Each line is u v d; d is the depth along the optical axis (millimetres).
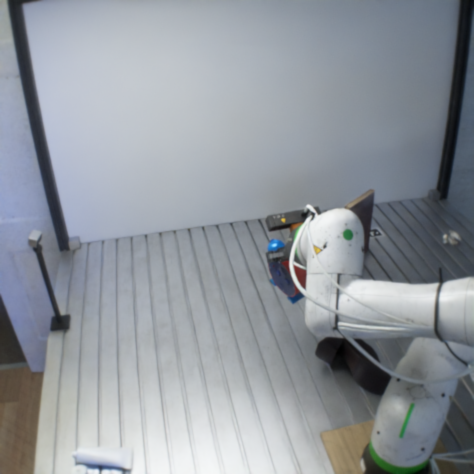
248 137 1812
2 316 2923
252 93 1726
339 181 1986
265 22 1601
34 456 2089
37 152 1636
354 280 883
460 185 2558
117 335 1480
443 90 1858
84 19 1478
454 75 1816
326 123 1842
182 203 1899
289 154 1880
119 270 1742
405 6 1652
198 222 1957
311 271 909
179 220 1935
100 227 1881
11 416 2281
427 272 1666
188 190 1876
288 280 1220
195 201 1906
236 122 1772
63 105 1611
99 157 1736
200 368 1365
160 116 1704
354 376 1269
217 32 1589
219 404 1242
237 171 1875
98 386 1305
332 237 890
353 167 1965
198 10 1538
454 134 1934
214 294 1616
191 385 1298
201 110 1723
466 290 733
